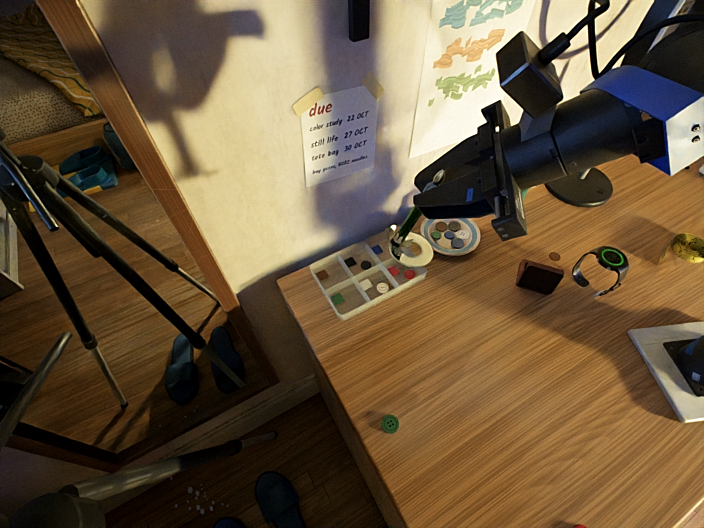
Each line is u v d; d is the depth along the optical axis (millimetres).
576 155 286
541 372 610
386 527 1097
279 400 1196
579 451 539
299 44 451
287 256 725
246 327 777
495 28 587
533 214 821
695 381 583
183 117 442
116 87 363
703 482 515
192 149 475
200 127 461
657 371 597
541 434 554
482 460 534
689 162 263
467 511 498
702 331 638
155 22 365
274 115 500
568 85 802
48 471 831
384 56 522
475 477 521
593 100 274
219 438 1164
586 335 648
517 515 495
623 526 486
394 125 625
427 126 664
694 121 238
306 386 1228
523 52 247
